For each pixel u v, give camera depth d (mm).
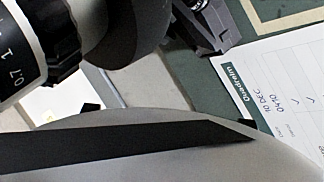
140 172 55
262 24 373
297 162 68
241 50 409
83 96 692
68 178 55
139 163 57
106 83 659
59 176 56
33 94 650
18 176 58
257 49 394
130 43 194
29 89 180
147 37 192
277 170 62
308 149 425
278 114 426
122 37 195
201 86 492
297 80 382
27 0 160
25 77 170
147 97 604
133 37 189
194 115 73
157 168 56
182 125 64
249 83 429
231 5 386
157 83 562
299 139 426
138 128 57
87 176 55
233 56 422
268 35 376
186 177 55
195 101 519
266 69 401
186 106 546
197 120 69
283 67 384
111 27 197
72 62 184
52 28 167
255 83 423
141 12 179
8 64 161
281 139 446
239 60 420
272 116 434
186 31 405
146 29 187
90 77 687
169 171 55
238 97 455
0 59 158
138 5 177
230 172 57
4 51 159
